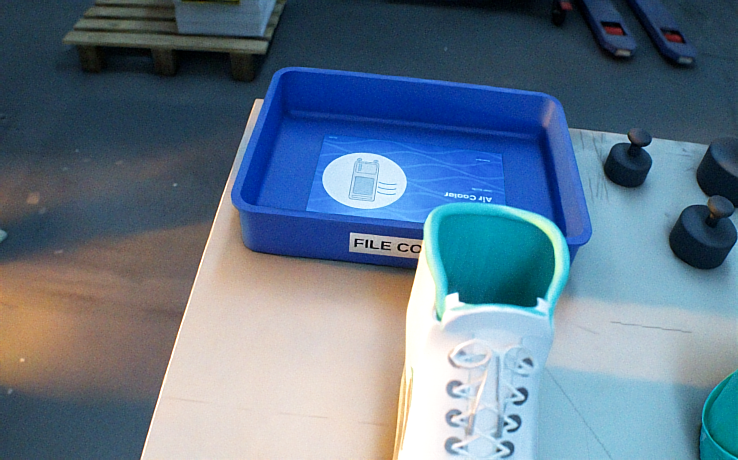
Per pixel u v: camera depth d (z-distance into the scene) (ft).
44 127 6.844
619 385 1.744
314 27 8.737
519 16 9.417
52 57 7.910
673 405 1.700
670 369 1.788
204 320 1.824
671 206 2.310
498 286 1.502
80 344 4.889
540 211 2.223
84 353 4.833
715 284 2.039
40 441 4.263
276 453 1.550
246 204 1.872
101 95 7.331
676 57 8.560
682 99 8.102
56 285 5.289
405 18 9.091
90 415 4.457
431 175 2.313
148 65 7.842
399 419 1.535
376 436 1.602
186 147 6.717
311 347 1.784
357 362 1.759
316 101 2.499
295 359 1.752
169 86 7.523
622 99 7.962
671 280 2.042
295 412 1.636
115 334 4.987
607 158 2.403
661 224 2.235
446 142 2.469
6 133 6.737
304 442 1.577
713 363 1.808
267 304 1.881
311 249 1.976
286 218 1.889
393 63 8.165
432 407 1.157
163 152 6.638
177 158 6.581
